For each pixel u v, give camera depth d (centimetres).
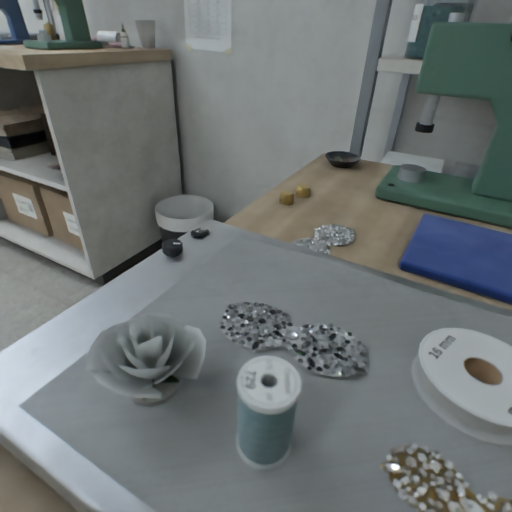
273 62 127.1
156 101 143.7
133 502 16.7
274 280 31.9
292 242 43.1
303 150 137.2
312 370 23.3
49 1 163.6
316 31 115.6
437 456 18.5
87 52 111.7
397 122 112.5
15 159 145.5
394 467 17.8
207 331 26.2
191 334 22.6
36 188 154.2
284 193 52.2
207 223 40.9
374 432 20.0
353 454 18.9
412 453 18.7
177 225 144.3
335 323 27.5
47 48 112.1
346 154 70.9
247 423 16.5
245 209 50.9
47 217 162.7
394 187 54.0
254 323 26.8
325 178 62.6
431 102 50.6
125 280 31.2
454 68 46.4
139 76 132.8
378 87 114.4
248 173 154.9
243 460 18.5
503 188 50.1
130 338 21.4
